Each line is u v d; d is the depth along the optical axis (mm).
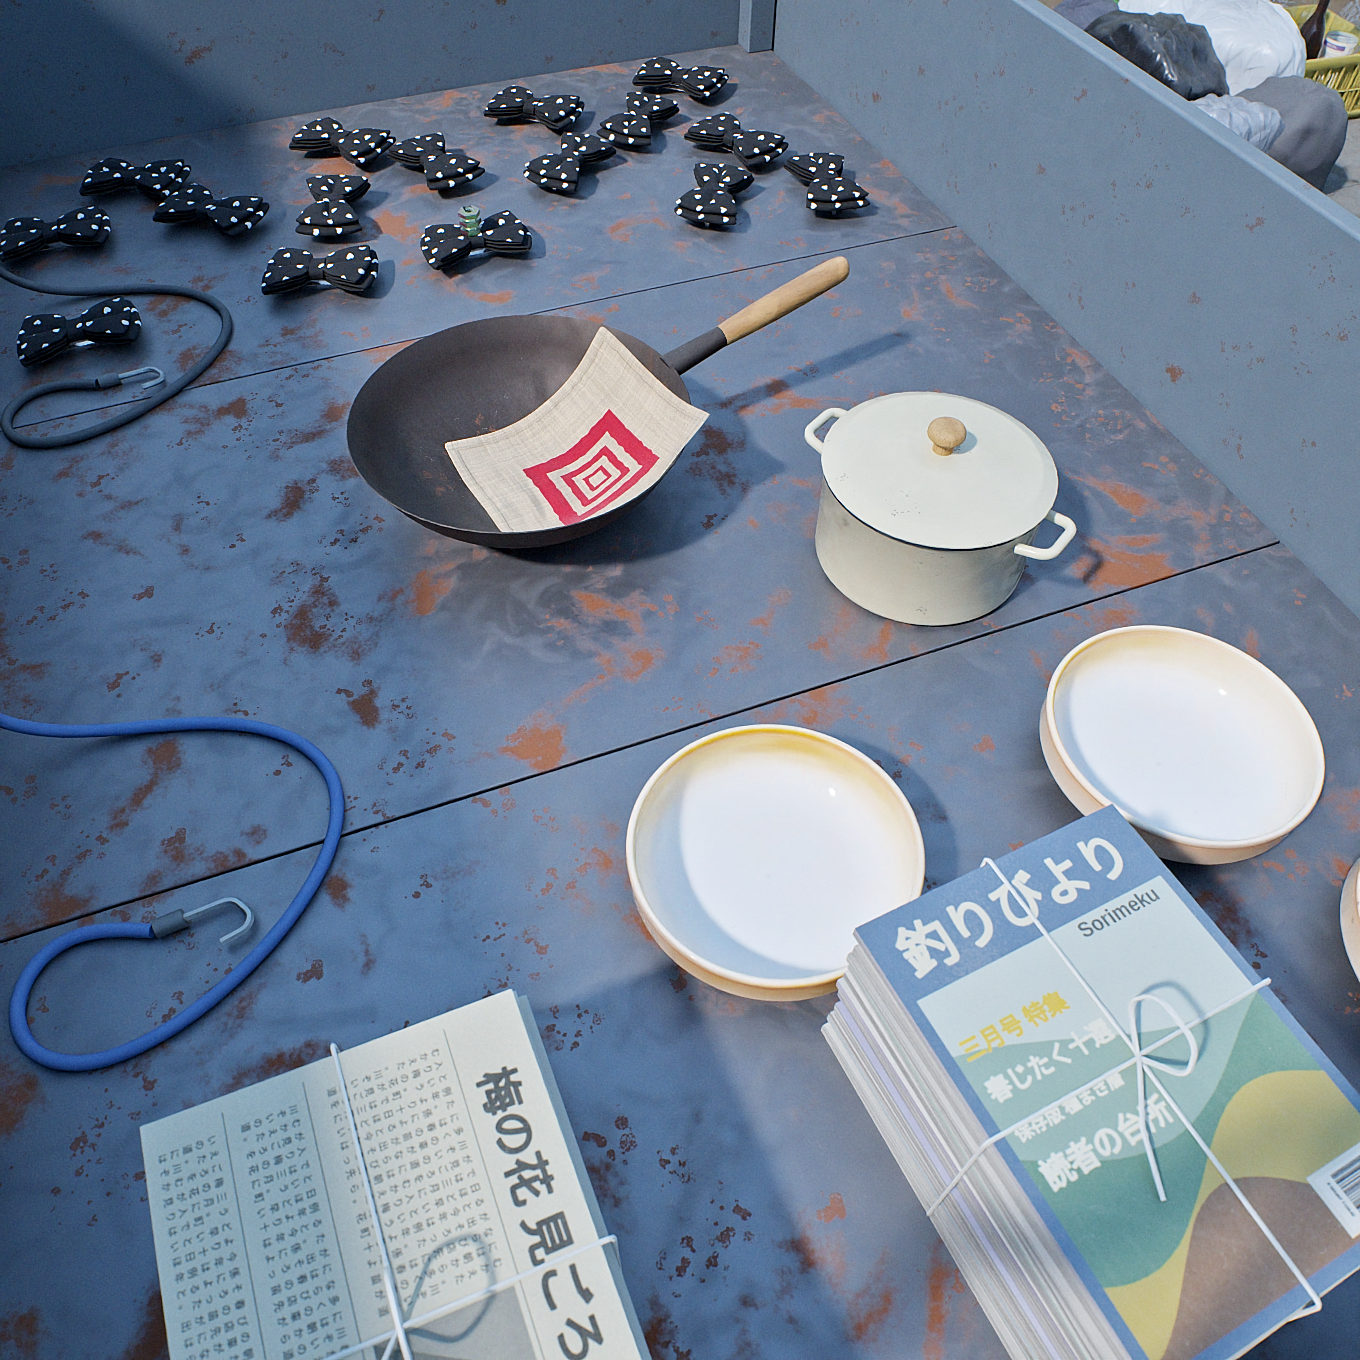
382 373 1002
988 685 894
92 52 1362
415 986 731
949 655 914
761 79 1585
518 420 1068
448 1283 506
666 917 749
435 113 1510
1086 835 636
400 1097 559
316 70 1477
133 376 1137
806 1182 657
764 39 1633
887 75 1389
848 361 1163
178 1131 547
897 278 1263
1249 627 937
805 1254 633
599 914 765
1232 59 2423
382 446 986
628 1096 688
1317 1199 512
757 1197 652
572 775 837
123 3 1336
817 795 814
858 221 1340
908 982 579
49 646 910
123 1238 632
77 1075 691
